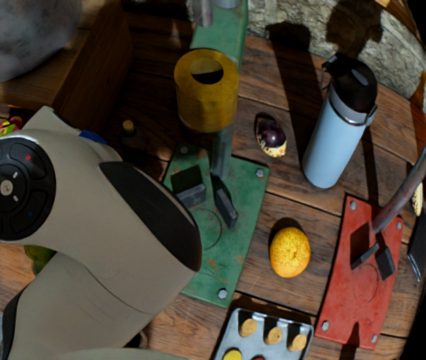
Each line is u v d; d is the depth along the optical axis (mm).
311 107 574
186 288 538
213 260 539
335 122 377
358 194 473
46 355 270
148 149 674
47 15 510
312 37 585
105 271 268
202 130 301
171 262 259
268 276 502
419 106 423
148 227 263
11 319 318
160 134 677
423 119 407
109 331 279
